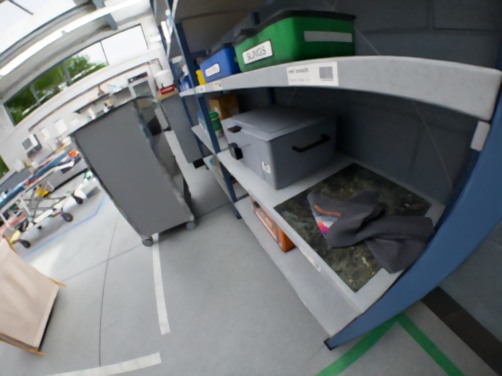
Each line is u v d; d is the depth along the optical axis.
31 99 5.044
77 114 3.383
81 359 0.486
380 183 0.449
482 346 0.186
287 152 0.479
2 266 0.458
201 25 0.659
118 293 0.839
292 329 0.577
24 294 0.538
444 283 0.362
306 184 0.529
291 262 0.686
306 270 0.640
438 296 0.386
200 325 0.657
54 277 0.989
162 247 1.093
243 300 0.725
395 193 0.402
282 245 0.702
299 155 0.505
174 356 0.547
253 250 0.940
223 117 1.261
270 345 0.545
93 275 0.974
